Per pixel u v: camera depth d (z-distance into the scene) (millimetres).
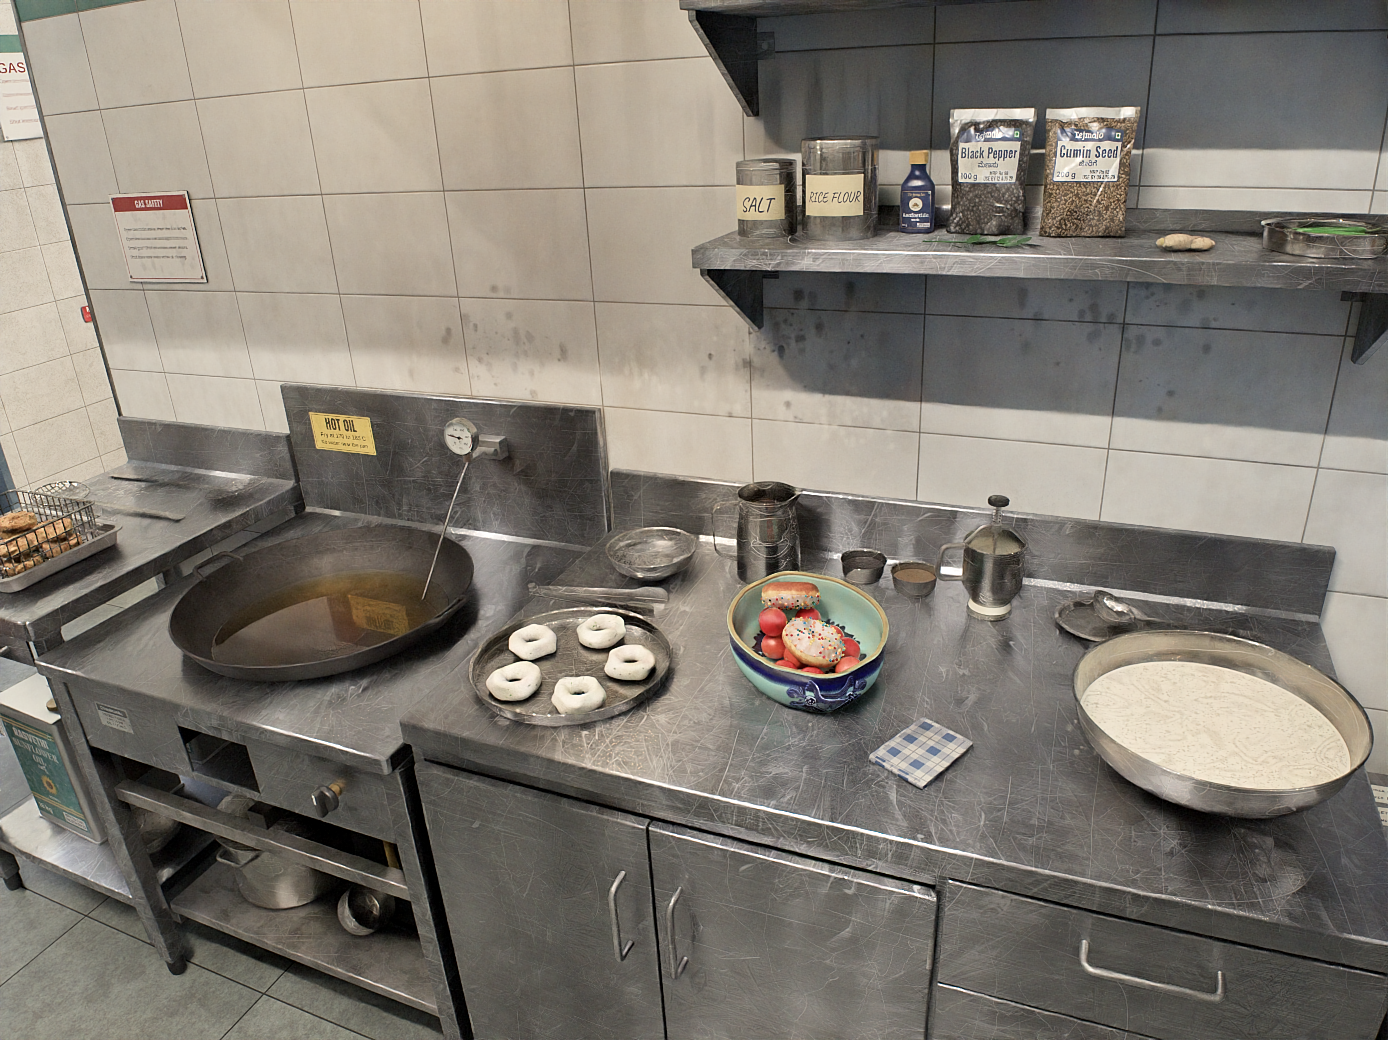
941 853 1076
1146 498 1527
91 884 2023
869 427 1662
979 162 1333
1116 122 1260
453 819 1392
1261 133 1274
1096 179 1282
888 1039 1228
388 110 1779
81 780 2060
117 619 1788
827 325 1620
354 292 1976
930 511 1651
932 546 1675
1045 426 1545
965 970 1132
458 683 1432
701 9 1263
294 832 1877
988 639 1473
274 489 2207
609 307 1764
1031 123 1303
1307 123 1249
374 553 2015
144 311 2241
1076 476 1557
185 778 2329
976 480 1625
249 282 2077
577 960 1412
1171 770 1019
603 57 1585
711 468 1814
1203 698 1207
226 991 1956
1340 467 1397
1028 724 1274
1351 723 1106
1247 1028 1012
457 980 1602
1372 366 1330
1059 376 1506
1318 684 1170
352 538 2019
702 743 1274
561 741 1291
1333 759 1083
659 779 1210
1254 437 1429
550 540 1998
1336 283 1089
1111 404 1492
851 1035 1251
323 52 1784
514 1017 1538
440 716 1356
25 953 2055
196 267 2114
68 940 2089
